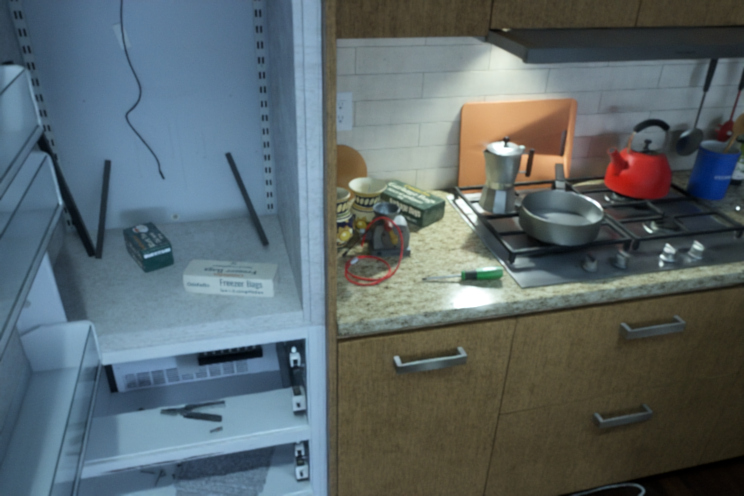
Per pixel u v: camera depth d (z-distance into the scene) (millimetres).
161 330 1304
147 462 1468
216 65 1537
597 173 2109
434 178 1954
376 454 1605
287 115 1281
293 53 1090
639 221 1738
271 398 1636
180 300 1395
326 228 1235
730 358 1788
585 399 1715
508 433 1701
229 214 1752
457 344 1477
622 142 2070
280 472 1733
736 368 1822
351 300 1413
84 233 1510
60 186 1437
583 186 2029
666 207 1905
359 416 1516
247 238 1658
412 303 1411
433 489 1743
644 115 2037
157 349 1311
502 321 1476
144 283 1451
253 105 1612
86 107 1509
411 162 1904
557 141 1965
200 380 2051
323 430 1561
